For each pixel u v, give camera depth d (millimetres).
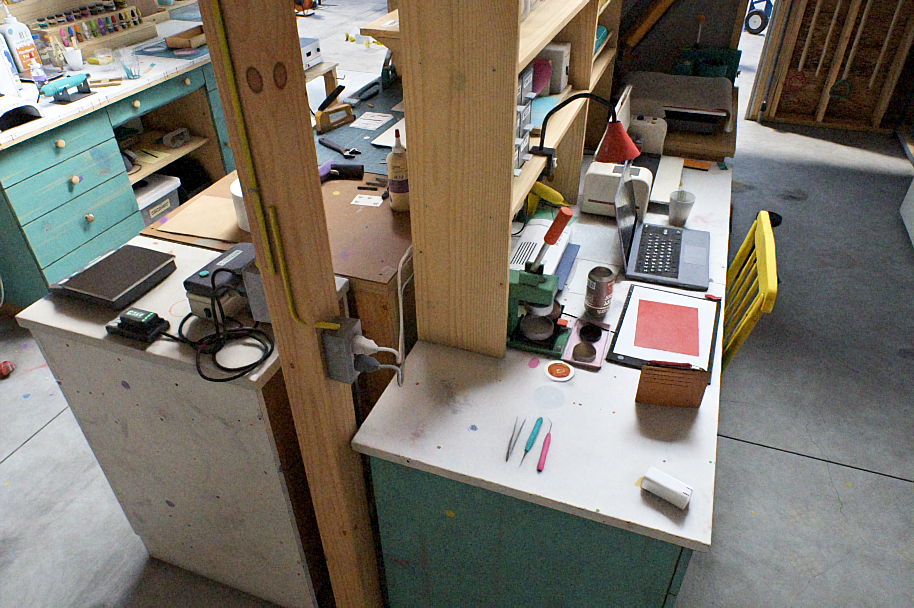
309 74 4194
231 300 1367
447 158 1260
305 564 1631
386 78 2627
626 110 2222
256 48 818
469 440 1307
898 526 1994
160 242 1666
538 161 1495
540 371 1473
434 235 1376
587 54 1855
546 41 1286
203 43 3324
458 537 1392
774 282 1519
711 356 1498
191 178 3668
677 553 1173
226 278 1348
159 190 3245
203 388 1320
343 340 1095
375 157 2089
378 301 1544
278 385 1336
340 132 2269
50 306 1441
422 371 1477
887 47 4412
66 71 2926
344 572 1540
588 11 1790
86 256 2814
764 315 2874
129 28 3361
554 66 1778
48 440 2315
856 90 4618
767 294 1508
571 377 1454
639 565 1231
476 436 1315
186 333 1357
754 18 6819
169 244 1657
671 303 1668
